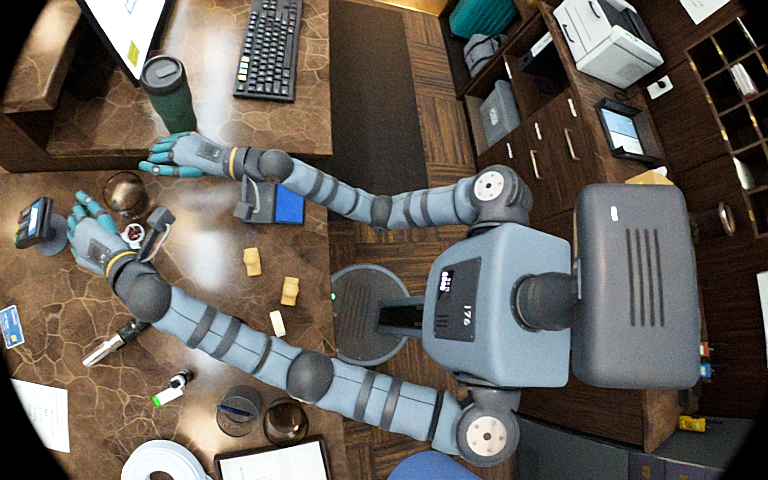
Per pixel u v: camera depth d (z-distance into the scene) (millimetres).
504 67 1797
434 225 614
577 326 259
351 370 449
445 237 1837
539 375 395
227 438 579
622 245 239
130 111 584
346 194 629
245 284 681
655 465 856
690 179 1147
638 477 905
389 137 1875
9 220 499
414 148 1919
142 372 553
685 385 187
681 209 230
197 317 375
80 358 507
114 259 363
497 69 1813
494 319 396
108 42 437
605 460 1057
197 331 369
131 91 593
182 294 379
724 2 872
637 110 1288
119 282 356
